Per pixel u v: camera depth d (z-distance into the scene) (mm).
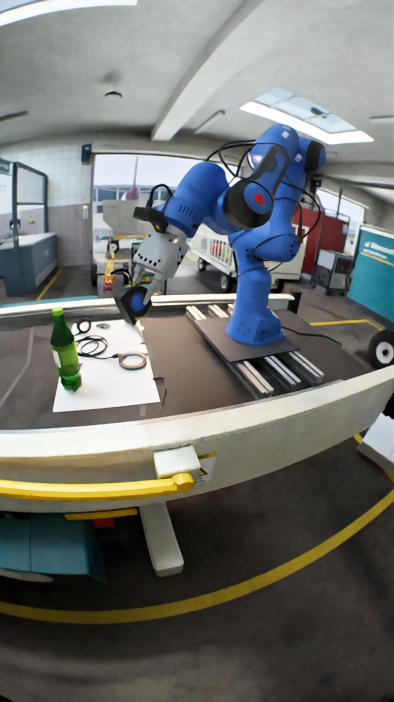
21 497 284
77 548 426
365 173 4250
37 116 2627
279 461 650
